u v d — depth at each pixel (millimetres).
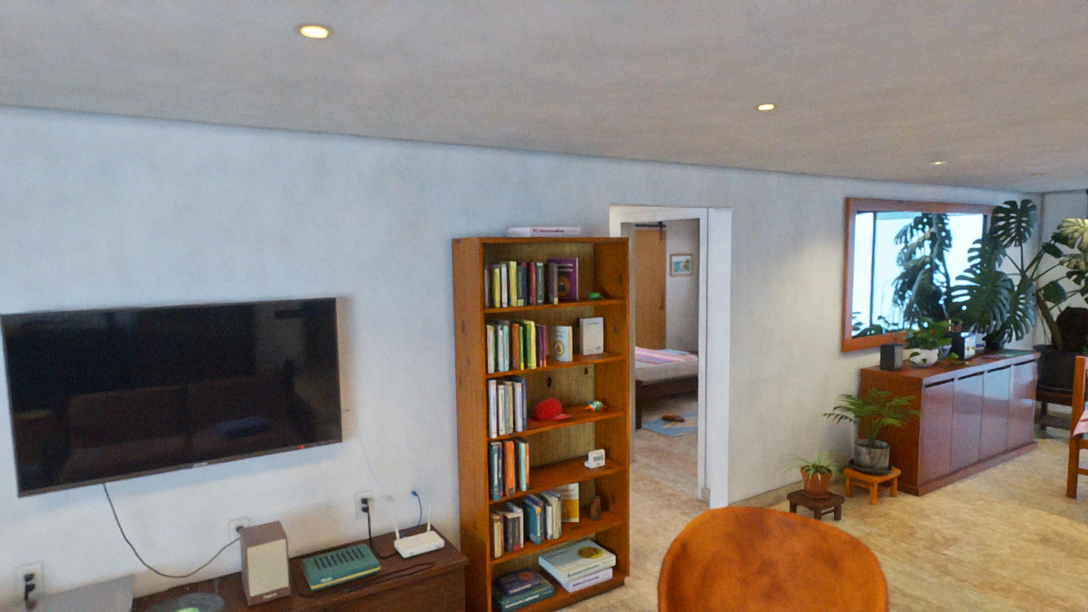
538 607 3072
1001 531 4005
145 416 2331
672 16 1397
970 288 5327
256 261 2568
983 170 4383
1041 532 3985
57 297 2234
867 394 4654
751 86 2009
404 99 2106
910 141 3117
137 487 2407
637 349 7994
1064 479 4875
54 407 2185
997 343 5640
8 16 1347
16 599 2239
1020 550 3754
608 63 1737
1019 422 5449
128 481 2390
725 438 4208
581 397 3472
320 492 2777
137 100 2072
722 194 3982
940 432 4725
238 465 2591
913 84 2021
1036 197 6393
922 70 1862
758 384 4311
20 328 2120
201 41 1514
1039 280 6525
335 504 2817
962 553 3725
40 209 2190
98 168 2268
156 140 2354
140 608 2345
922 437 4585
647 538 3971
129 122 2306
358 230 2778
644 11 1365
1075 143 3275
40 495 2251
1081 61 1803
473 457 2945
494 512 3011
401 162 2858
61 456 2206
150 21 1383
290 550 2728
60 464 2207
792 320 4455
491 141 2922
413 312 2943
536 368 2974
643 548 3839
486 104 2193
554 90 2018
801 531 2246
